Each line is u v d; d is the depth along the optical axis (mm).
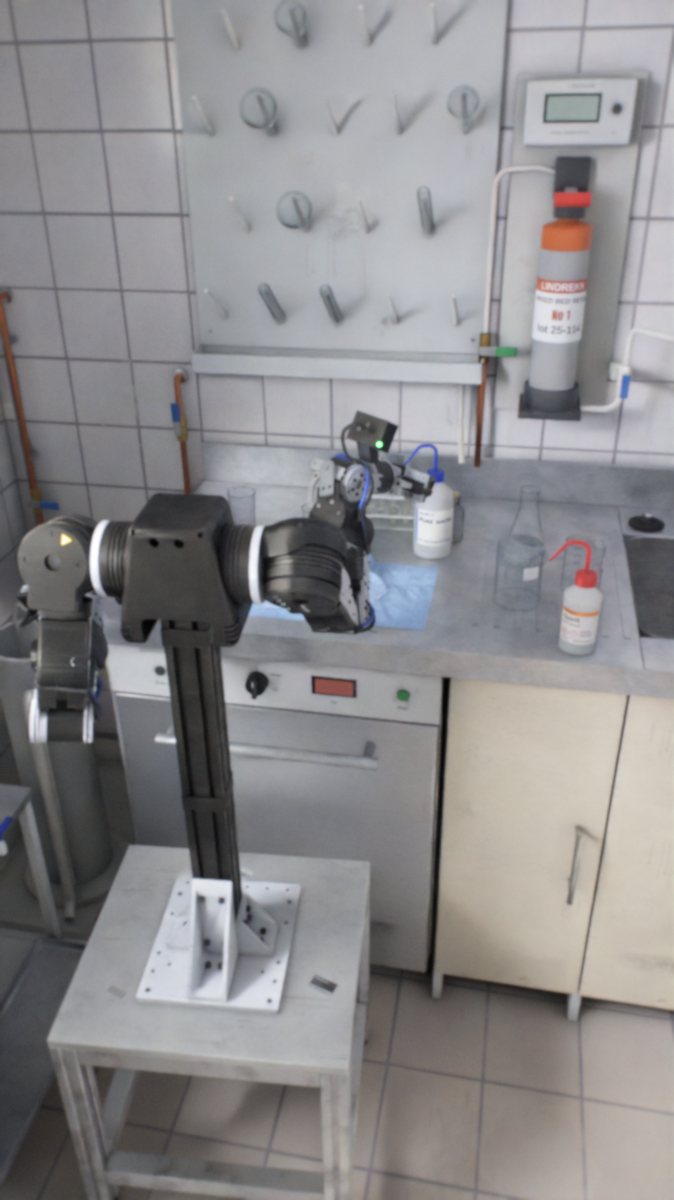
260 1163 1682
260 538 1135
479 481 2009
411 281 1834
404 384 1951
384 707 1598
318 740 1662
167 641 1206
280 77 1704
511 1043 1881
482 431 1929
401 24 1627
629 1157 1681
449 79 1653
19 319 2050
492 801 1657
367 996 1800
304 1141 1715
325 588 1120
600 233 1728
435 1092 1793
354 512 1383
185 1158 1554
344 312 1889
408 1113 1758
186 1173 1532
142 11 1709
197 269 1905
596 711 1523
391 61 1657
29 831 1728
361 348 1918
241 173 1798
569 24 1591
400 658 1507
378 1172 1666
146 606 1149
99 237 1927
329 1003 1421
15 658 2025
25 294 2019
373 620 1370
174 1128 1740
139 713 1714
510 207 1736
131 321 2001
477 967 1873
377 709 1603
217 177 1810
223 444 2086
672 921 1712
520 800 1644
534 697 1533
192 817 1358
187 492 2136
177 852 1703
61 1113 1769
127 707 1713
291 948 1512
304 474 2082
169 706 1692
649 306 1784
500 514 1949
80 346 2052
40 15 1745
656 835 1622
